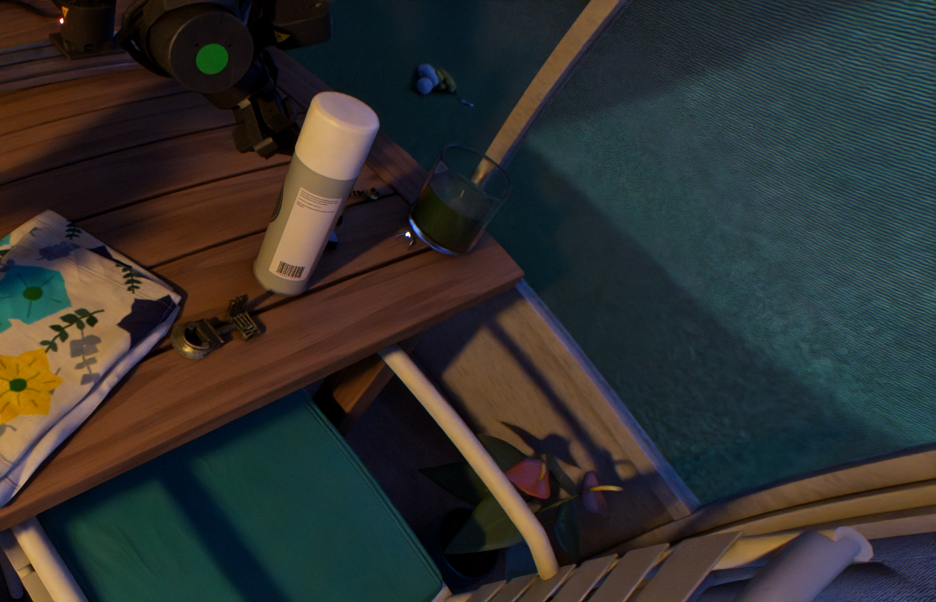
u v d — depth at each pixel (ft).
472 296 1.773
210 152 1.933
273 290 1.676
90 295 1.602
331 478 2.477
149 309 1.578
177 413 1.509
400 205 1.917
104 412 1.497
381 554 2.370
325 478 2.476
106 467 1.447
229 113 2.049
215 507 2.402
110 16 1.874
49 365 1.507
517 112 2.707
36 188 1.802
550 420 3.551
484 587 2.273
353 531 2.394
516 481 2.801
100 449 1.458
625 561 1.535
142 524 2.355
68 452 1.450
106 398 1.513
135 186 1.830
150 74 2.133
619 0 2.171
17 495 1.401
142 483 2.426
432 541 3.670
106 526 2.342
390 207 1.905
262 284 1.685
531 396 3.630
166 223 1.771
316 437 2.551
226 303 1.658
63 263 1.643
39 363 1.508
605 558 1.658
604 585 1.509
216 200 1.831
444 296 1.753
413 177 2.001
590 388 3.095
